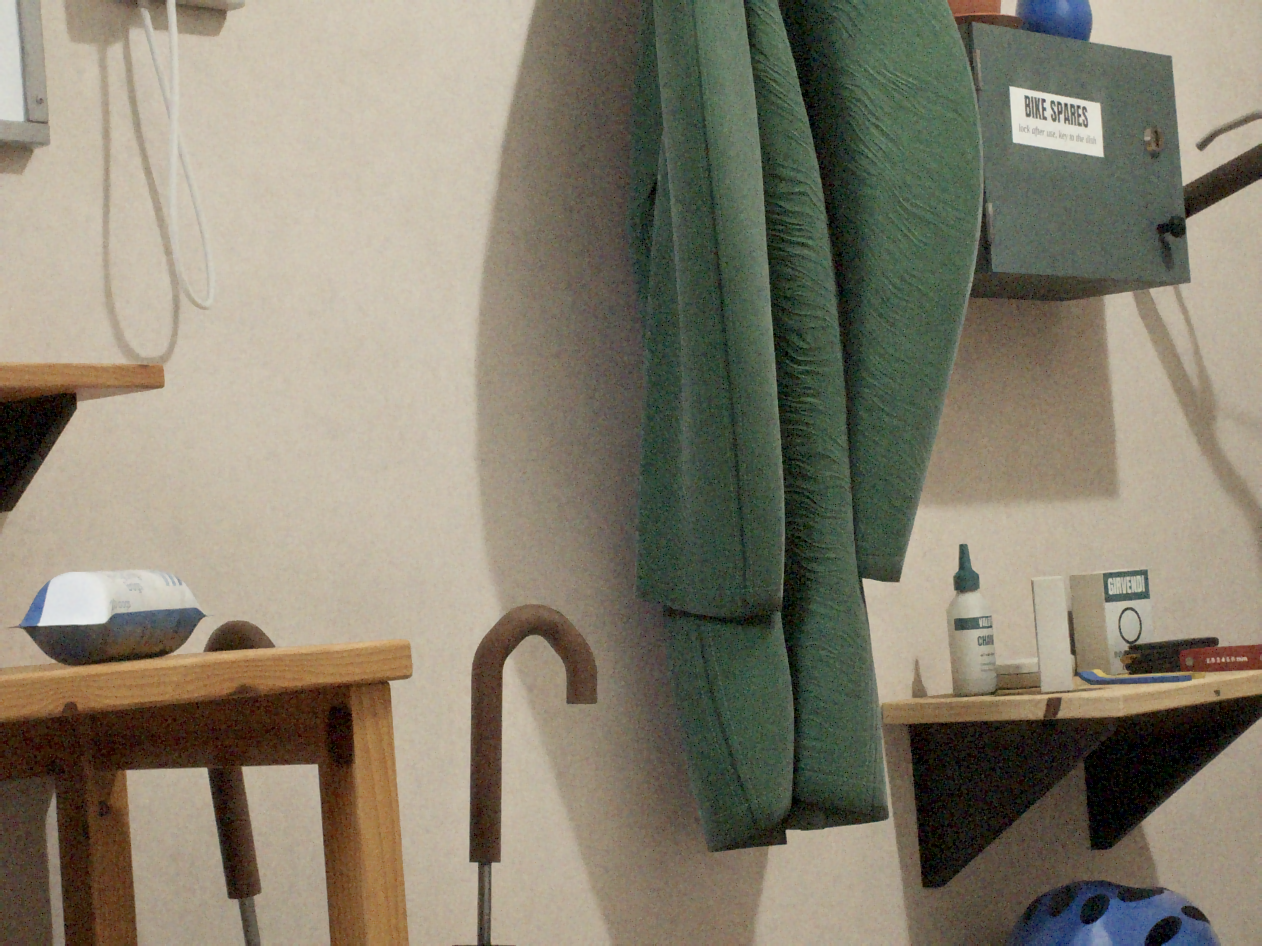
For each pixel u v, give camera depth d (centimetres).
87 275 192.5
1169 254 272.5
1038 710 244.7
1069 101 261.2
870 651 228.0
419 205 217.0
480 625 218.1
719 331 215.3
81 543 190.2
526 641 221.8
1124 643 275.6
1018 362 277.6
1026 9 271.6
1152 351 296.8
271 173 205.9
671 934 231.6
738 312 215.2
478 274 221.3
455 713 215.2
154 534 194.9
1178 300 301.7
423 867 211.3
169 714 176.9
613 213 234.0
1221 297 308.6
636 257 230.0
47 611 159.8
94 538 191.0
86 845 181.5
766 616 222.5
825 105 231.0
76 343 191.3
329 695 166.6
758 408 217.3
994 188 250.7
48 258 190.2
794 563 225.8
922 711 252.7
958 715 250.2
